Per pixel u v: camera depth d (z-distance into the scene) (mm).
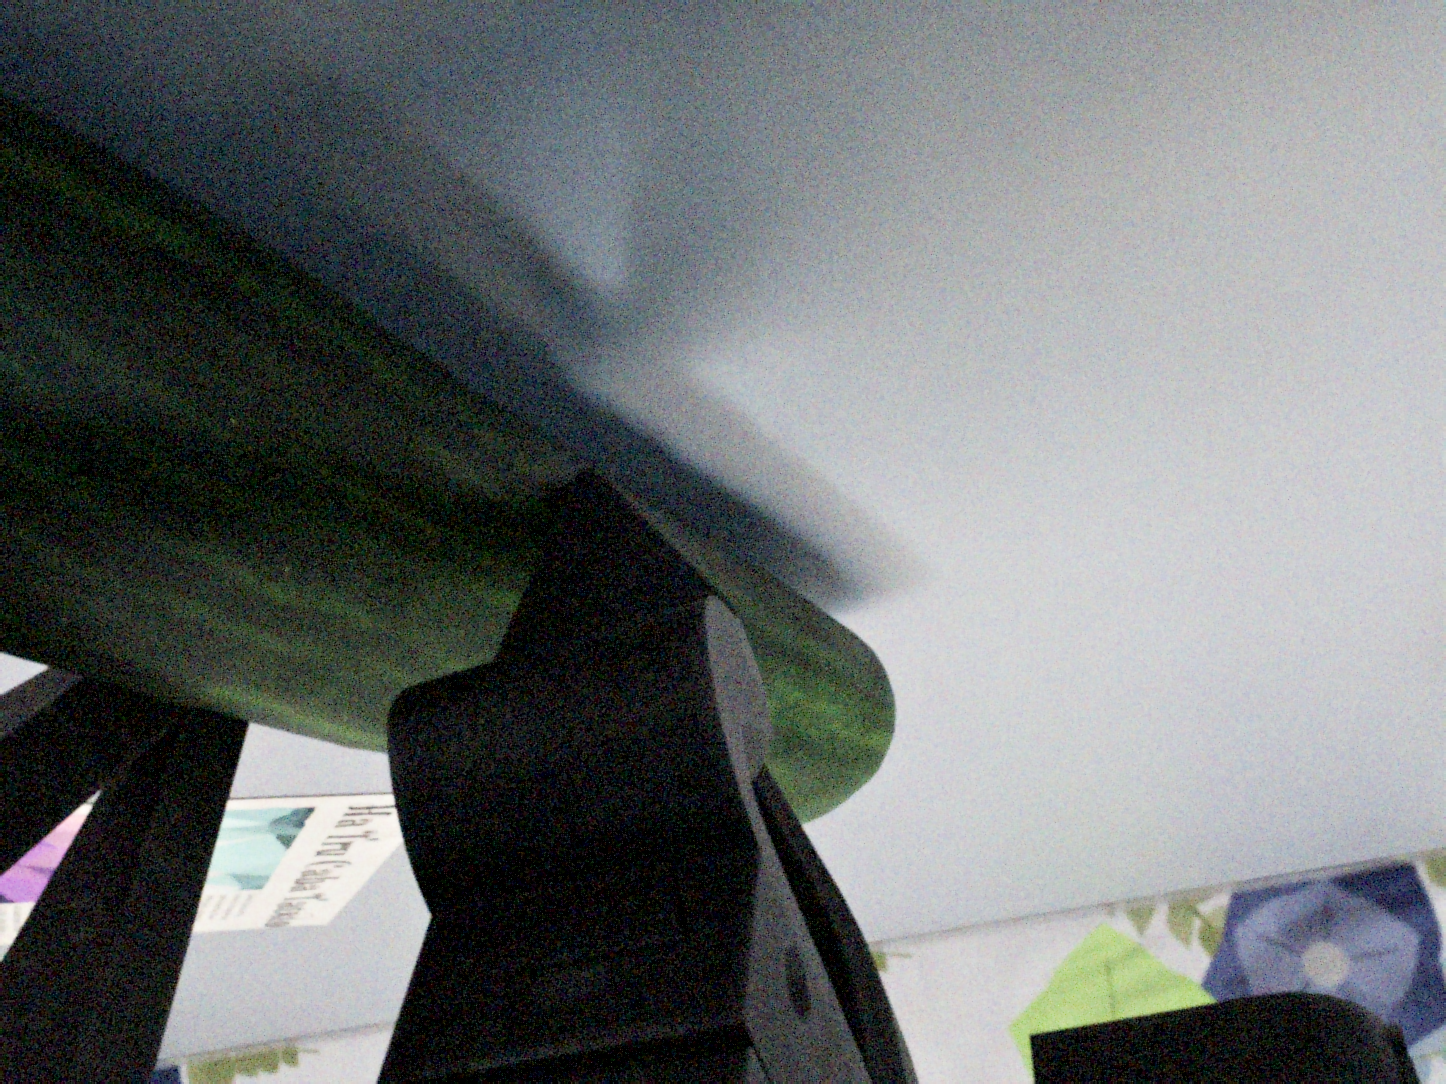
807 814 229
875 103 136
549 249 151
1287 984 623
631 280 158
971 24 128
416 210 142
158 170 132
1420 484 240
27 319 105
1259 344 189
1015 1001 648
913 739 349
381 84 126
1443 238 171
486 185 140
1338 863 628
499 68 126
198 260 116
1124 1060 67
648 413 185
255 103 126
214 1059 733
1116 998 638
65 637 121
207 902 413
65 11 114
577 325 164
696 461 199
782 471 206
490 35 122
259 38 119
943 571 249
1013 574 255
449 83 127
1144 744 383
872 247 158
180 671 130
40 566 113
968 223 156
